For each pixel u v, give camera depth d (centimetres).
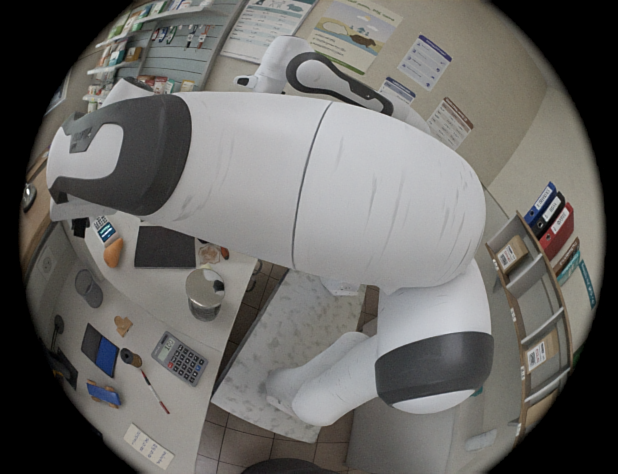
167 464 12.8
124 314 38.8
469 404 49.9
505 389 44.9
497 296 86.3
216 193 8.4
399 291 15.2
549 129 49.1
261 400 52.7
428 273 9.6
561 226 37.0
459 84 80.2
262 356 64.2
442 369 8.6
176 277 56.2
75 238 24.5
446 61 72.2
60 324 17.0
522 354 38.4
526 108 63.7
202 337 49.2
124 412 18.5
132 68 77.9
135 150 5.9
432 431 50.3
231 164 8.2
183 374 38.1
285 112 8.6
